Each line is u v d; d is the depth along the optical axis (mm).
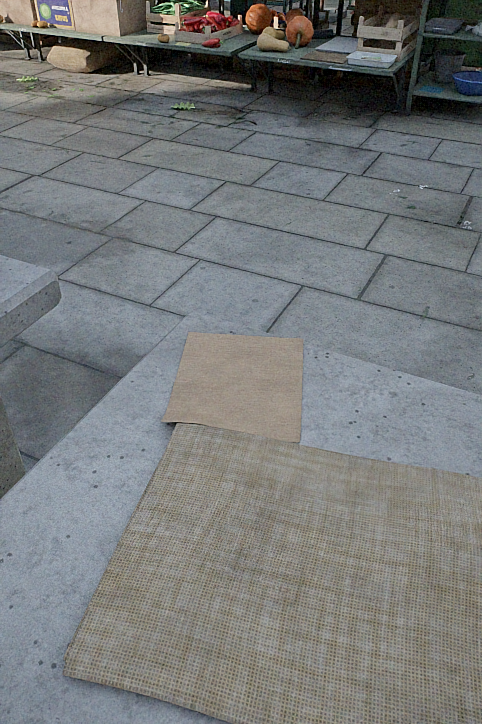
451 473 650
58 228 2880
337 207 3069
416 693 474
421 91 4167
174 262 2631
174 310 2342
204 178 3356
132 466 677
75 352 2135
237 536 584
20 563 581
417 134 3932
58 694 489
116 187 3257
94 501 639
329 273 2562
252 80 4663
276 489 632
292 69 5029
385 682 480
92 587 562
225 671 485
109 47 5175
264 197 3161
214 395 767
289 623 516
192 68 5247
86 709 480
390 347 2163
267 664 490
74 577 570
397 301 2396
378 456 689
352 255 2683
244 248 2731
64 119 4153
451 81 4329
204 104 4431
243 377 795
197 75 5066
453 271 2578
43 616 540
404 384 787
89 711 479
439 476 646
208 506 612
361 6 4518
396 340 2195
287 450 675
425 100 4524
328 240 2793
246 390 775
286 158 3595
